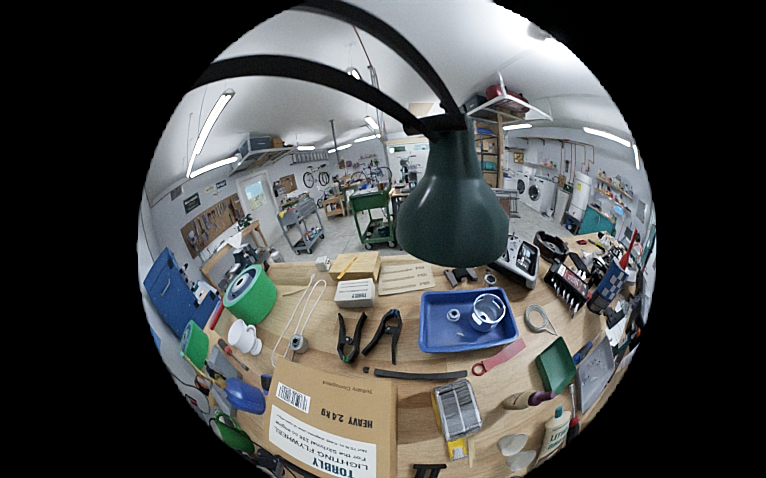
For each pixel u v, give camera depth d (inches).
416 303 12.06
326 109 70.98
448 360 7.38
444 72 37.12
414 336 9.47
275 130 64.05
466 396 3.28
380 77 44.05
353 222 127.02
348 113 93.29
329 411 3.22
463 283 12.98
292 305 12.65
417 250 5.33
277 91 23.18
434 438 2.66
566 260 10.81
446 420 2.51
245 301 8.50
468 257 4.46
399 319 10.20
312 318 11.33
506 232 4.48
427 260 5.15
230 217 65.07
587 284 5.16
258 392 3.16
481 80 35.96
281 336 9.11
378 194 61.43
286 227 147.19
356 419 3.06
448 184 4.57
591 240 10.43
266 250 21.31
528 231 78.32
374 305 12.40
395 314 10.66
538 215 99.11
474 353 7.29
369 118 92.96
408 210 5.58
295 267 18.82
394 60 28.28
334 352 8.57
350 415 3.22
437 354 7.94
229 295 8.64
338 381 4.85
